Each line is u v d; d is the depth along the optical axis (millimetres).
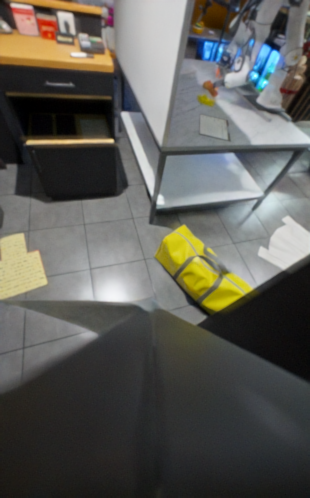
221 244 1906
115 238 1767
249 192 2022
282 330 325
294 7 1295
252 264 1833
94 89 1225
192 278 1406
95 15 1263
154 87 1178
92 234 1755
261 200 2095
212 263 1312
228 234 1989
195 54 5158
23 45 1113
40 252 1593
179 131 1363
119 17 1655
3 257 1519
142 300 104
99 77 1183
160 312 91
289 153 3060
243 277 1743
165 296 1548
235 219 2116
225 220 2086
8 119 1811
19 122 1303
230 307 458
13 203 1810
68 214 1834
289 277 297
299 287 284
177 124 1411
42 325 1318
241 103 1788
